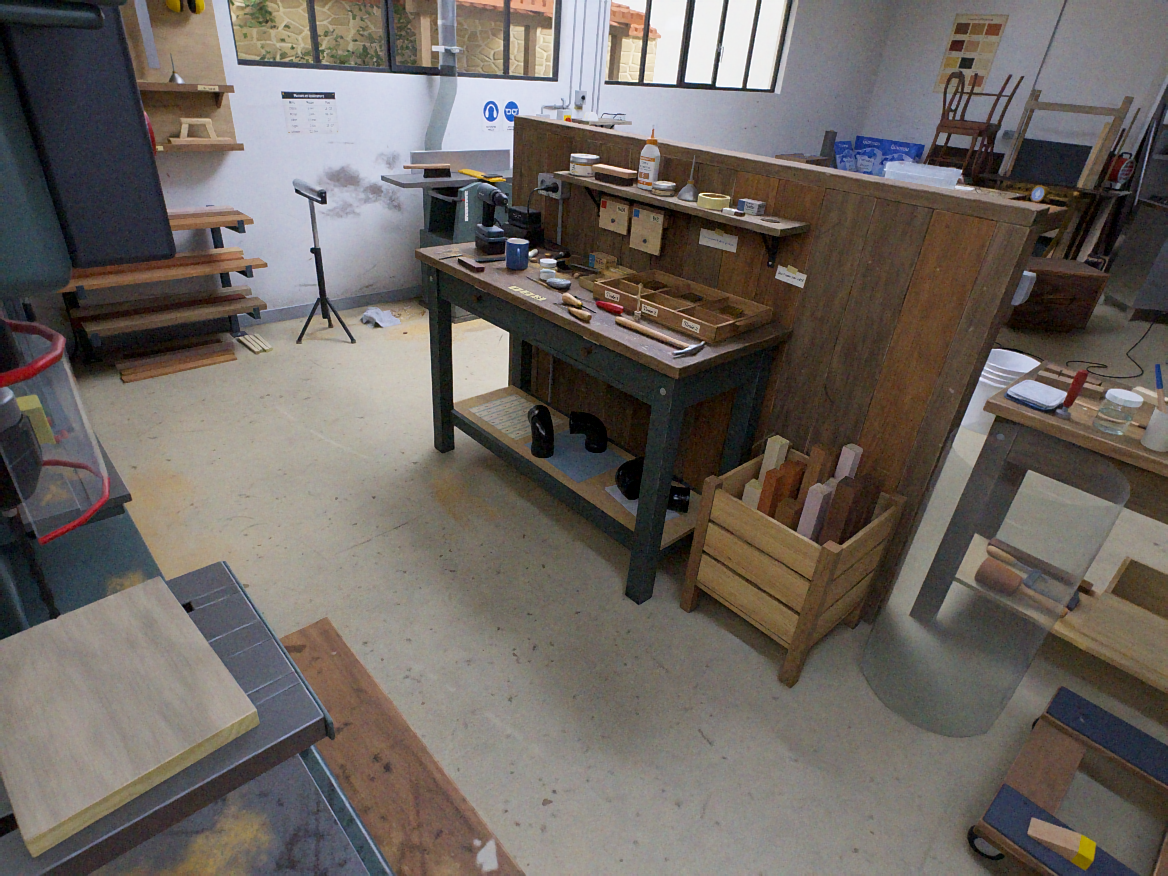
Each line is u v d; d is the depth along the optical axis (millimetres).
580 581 2260
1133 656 1877
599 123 4837
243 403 3159
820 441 2116
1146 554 2639
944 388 1791
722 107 5965
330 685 810
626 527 2209
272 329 3965
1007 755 1794
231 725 420
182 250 3588
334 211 4042
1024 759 1643
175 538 2300
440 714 1773
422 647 1964
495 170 4334
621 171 2246
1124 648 1887
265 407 3141
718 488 1929
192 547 2267
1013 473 2216
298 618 2027
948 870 1521
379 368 3606
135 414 2999
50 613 395
